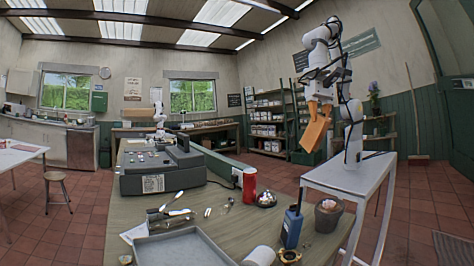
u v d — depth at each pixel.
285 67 3.056
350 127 0.384
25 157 0.961
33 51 3.179
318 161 1.724
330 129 1.815
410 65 0.620
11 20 2.535
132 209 0.428
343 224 0.119
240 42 4.307
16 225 0.488
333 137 1.713
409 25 0.623
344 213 0.151
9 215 0.551
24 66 2.990
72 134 2.446
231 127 3.490
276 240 0.190
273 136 2.793
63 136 2.404
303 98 2.457
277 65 3.287
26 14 2.259
